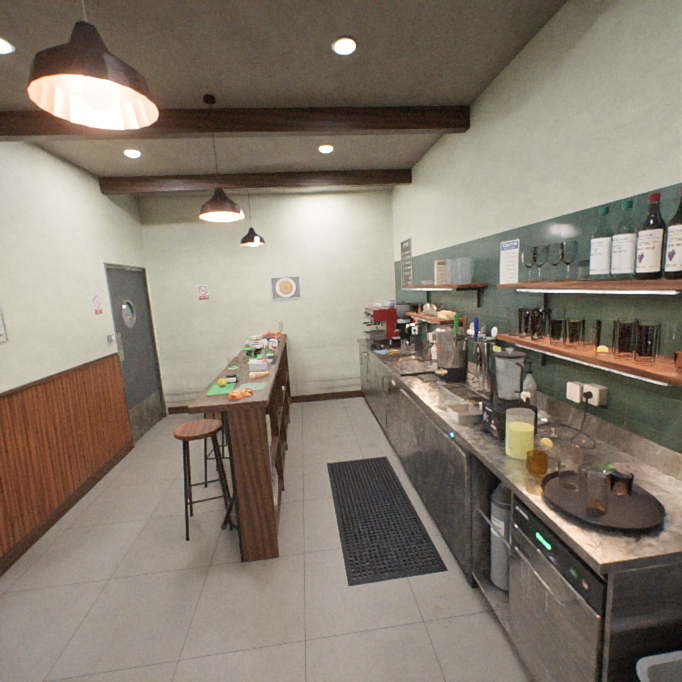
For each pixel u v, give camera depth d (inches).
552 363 81.87
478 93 102.80
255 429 86.87
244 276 202.61
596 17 63.57
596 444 67.47
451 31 76.31
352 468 135.12
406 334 180.00
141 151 129.31
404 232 186.36
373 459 141.18
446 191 131.41
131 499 123.61
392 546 93.59
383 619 73.98
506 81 90.80
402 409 122.30
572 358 62.57
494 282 103.68
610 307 65.31
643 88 56.20
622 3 58.56
